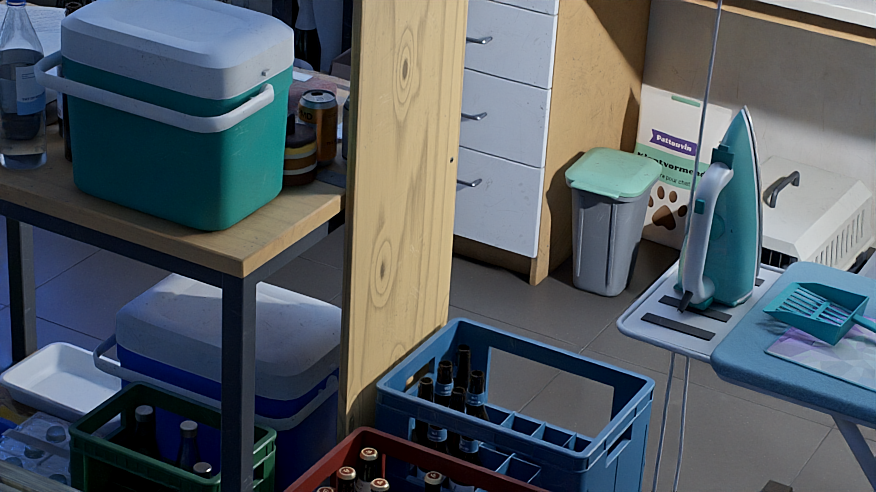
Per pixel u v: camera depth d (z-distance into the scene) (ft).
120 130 9.961
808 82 16.250
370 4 10.083
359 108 10.271
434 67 10.917
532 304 15.767
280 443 11.620
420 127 10.958
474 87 15.552
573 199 15.675
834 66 16.087
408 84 10.692
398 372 11.284
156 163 9.928
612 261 15.737
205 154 9.764
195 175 9.838
